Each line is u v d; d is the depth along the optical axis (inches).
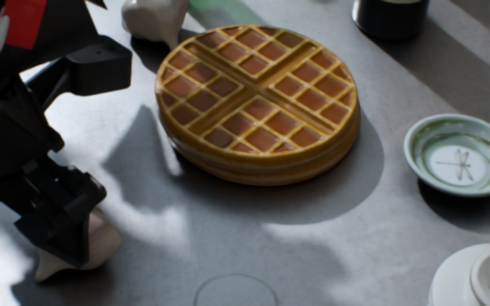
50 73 27.72
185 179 33.81
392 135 35.82
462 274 27.10
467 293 26.57
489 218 33.30
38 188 27.17
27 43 24.87
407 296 30.89
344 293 30.84
